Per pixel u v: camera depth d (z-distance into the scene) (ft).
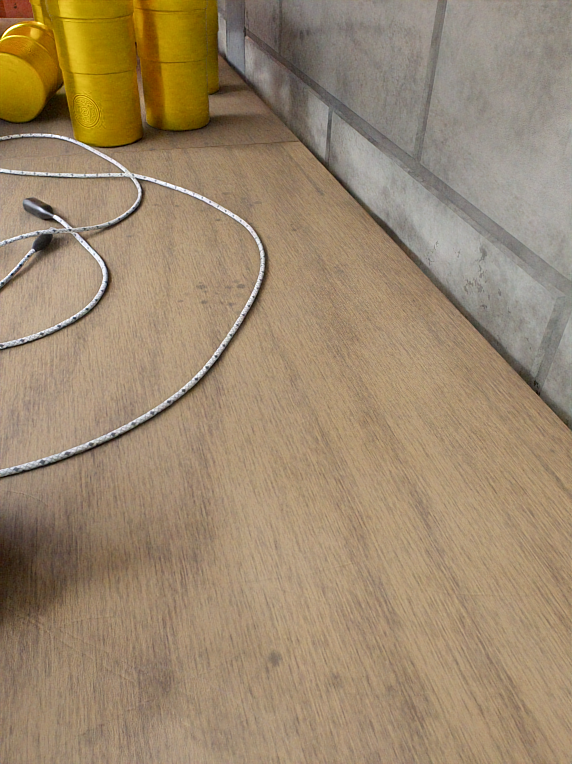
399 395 1.092
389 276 1.429
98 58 1.879
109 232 1.560
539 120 1.281
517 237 1.409
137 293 1.333
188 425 1.013
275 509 0.882
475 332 1.257
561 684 0.699
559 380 1.343
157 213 1.659
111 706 0.664
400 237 1.978
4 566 0.795
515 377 1.144
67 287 1.343
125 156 1.994
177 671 0.696
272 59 3.030
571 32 1.161
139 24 2.028
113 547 0.823
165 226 1.598
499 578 0.805
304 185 1.850
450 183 1.647
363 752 0.637
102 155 1.970
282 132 2.244
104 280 1.350
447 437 1.011
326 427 1.020
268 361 1.157
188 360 1.151
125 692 0.676
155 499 0.889
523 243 1.392
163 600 0.765
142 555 0.815
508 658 0.721
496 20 1.363
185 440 0.986
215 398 1.069
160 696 0.674
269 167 1.959
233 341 1.204
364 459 0.966
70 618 0.742
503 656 0.723
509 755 0.639
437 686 0.693
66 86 1.976
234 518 0.867
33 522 0.851
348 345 1.207
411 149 1.825
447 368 1.159
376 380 1.123
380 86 1.954
